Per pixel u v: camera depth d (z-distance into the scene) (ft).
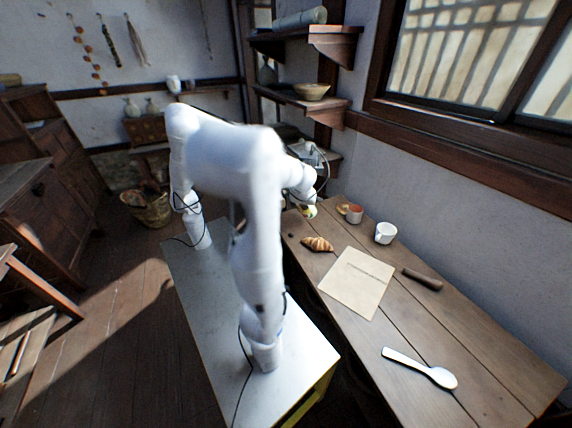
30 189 4.780
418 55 2.558
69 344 4.581
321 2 3.621
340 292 2.601
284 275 4.665
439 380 1.870
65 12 6.341
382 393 1.841
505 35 1.845
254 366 2.235
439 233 2.853
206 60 8.504
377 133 3.279
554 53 1.691
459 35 2.142
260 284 1.148
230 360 2.284
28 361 3.765
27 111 6.920
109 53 7.245
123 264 6.326
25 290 4.917
